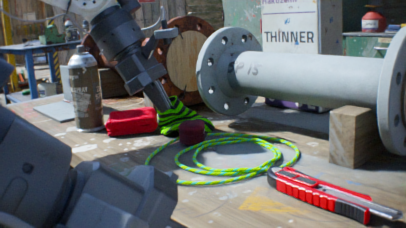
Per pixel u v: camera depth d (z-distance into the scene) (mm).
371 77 527
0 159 188
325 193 428
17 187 188
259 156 607
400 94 477
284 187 470
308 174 529
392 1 2425
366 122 533
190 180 537
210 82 763
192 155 636
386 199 436
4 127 200
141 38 703
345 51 2171
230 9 2954
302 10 804
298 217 417
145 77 681
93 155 663
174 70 888
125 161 625
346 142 529
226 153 631
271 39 886
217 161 598
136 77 674
